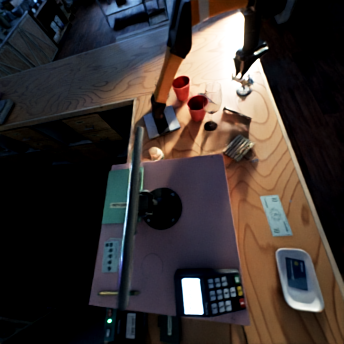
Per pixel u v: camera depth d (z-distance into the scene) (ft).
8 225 6.561
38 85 4.130
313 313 1.297
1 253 6.085
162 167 1.655
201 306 0.993
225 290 1.022
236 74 1.989
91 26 12.851
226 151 2.040
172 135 2.391
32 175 7.428
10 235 6.327
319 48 6.292
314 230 1.513
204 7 1.235
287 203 1.659
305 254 1.433
